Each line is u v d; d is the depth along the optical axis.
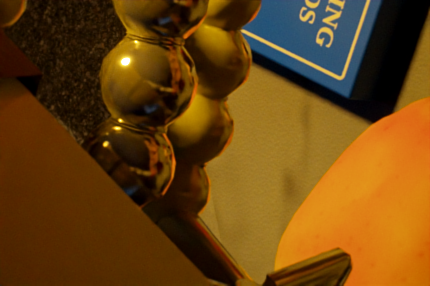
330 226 0.223
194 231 0.108
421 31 0.359
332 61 0.360
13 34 1.790
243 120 0.413
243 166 0.412
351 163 0.230
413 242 0.212
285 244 0.234
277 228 0.399
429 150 0.218
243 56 0.110
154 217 0.112
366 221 0.218
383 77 0.363
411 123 0.226
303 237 0.228
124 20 0.085
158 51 0.085
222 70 0.108
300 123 0.393
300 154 0.393
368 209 0.219
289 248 0.232
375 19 0.349
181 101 0.085
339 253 0.116
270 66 0.405
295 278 0.107
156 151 0.086
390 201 0.217
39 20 1.741
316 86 0.389
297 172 0.393
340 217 0.222
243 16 0.109
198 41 0.109
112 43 1.614
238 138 0.414
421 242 0.212
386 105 0.368
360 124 0.375
